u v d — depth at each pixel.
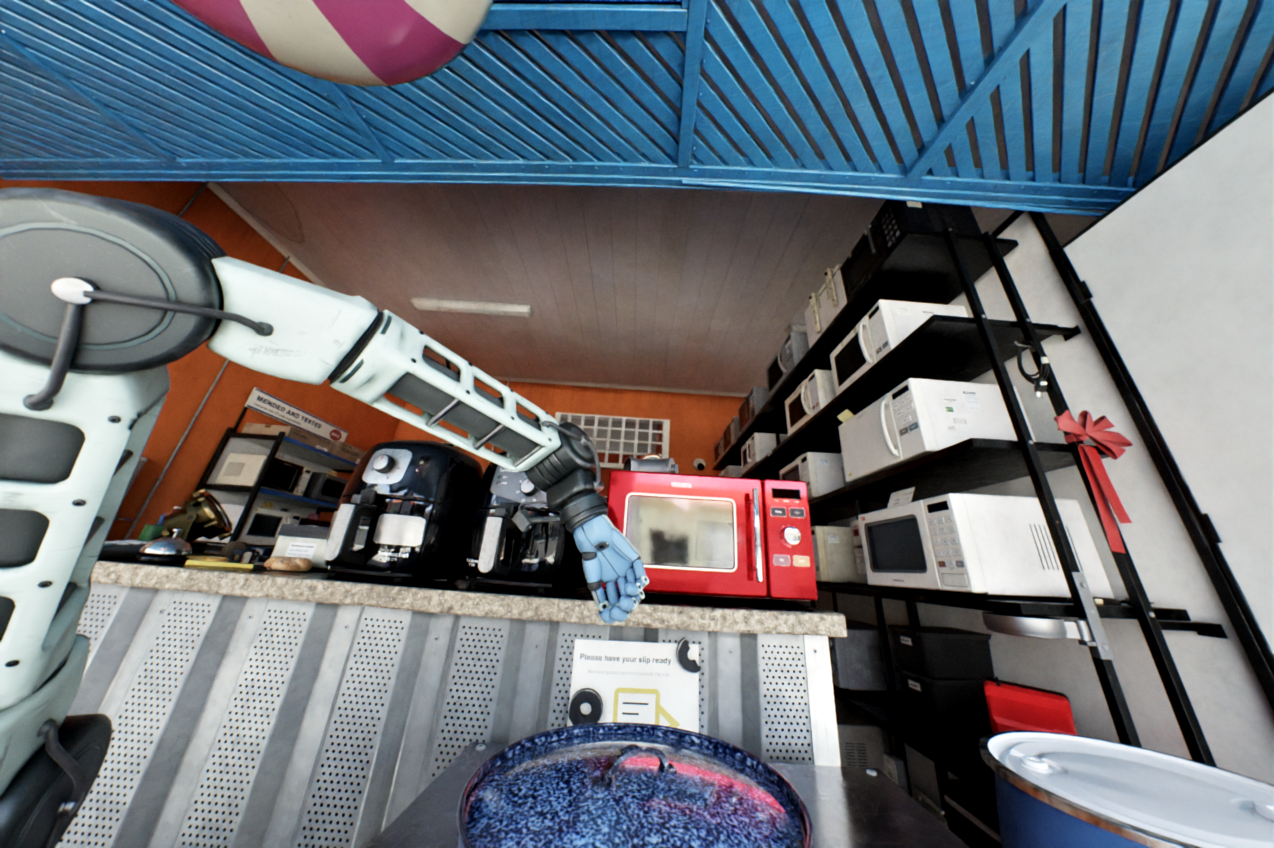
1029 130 2.083
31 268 0.200
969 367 1.525
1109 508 0.991
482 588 0.811
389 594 0.706
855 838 0.447
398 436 5.049
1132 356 1.063
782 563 0.844
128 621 0.714
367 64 0.519
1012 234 1.500
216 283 0.257
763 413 3.143
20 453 0.230
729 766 0.331
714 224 2.835
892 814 0.497
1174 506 0.979
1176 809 0.531
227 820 0.593
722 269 3.260
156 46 0.971
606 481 6.165
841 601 2.575
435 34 0.488
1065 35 0.851
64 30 0.937
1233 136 0.885
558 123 1.153
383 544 0.779
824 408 2.024
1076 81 0.942
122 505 2.325
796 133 1.142
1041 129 1.070
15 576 0.237
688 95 1.038
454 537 0.885
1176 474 0.952
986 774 1.004
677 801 0.263
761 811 0.268
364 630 0.713
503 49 0.958
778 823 0.259
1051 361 1.323
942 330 1.312
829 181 1.294
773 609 0.753
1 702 0.250
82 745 0.314
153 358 0.241
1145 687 1.005
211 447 2.826
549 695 0.687
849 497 1.866
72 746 0.303
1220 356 0.889
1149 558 1.021
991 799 1.011
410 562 0.788
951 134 1.093
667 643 0.726
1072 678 1.180
